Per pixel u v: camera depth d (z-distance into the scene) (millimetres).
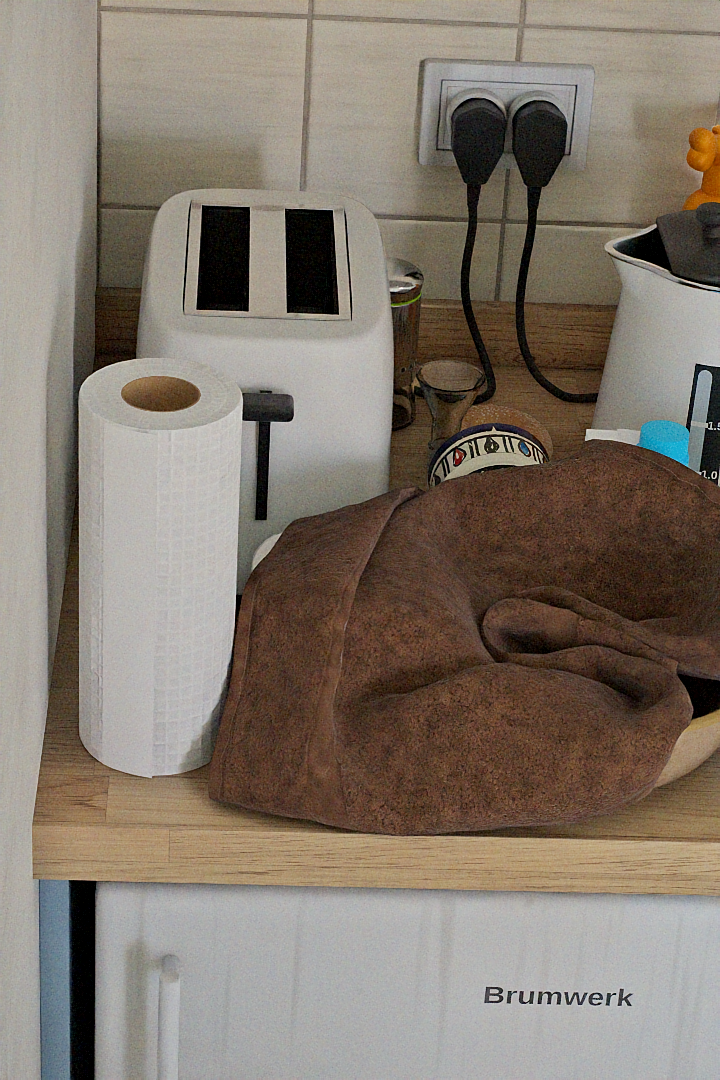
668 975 1495
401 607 1443
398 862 1432
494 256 1922
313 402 1544
